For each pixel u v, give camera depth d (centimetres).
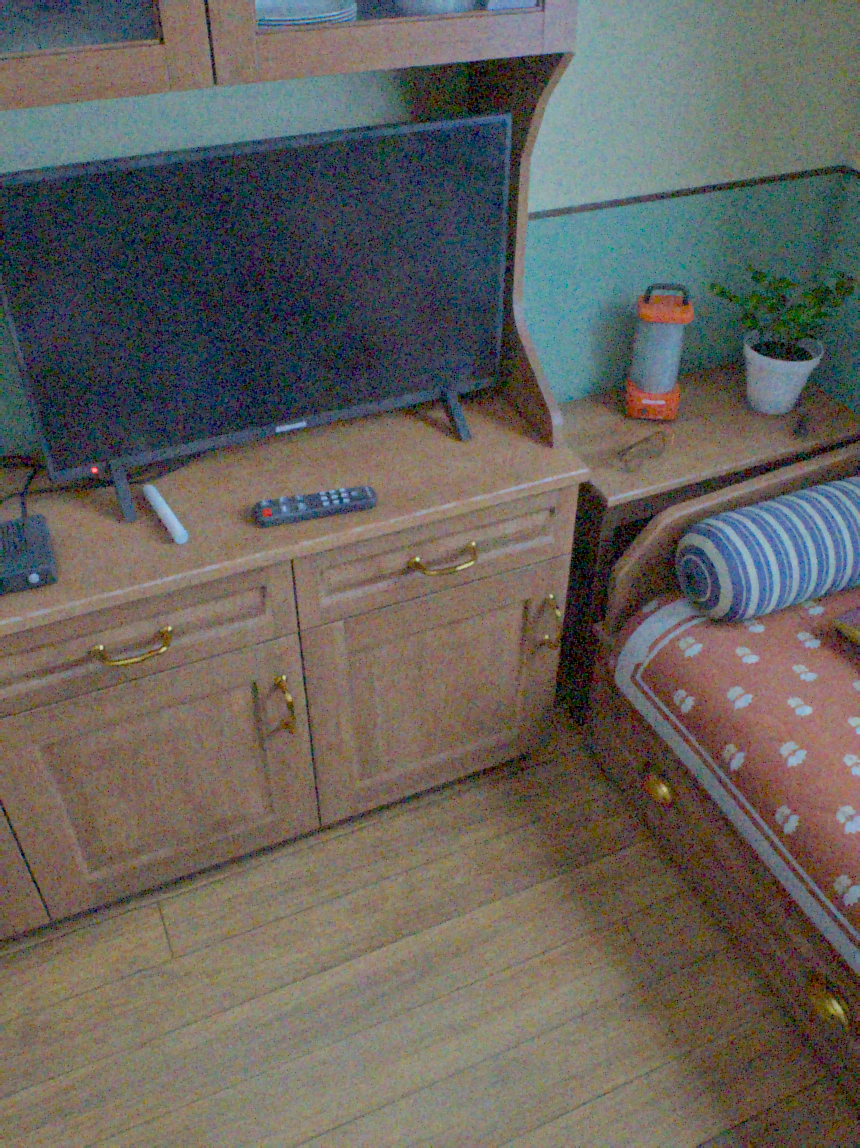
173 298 135.6
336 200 137.2
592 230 180.6
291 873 184.9
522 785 201.1
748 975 169.3
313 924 176.7
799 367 187.9
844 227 200.2
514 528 159.4
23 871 157.5
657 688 167.3
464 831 192.4
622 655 175.6
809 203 198.2
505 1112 151.8
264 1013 163.9
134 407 142.4
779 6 169.9
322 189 135.4
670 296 186.9
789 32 173.7
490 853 188.5
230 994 166.4
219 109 142.3
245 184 130.7
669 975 169.4
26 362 132.2
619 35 161.0
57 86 107.3
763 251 200.5
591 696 195.3
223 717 156.4
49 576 132.4
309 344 148.3
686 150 179.1
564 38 128.0
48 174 120.1
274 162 130.6
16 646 132.6
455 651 170.4
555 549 165.8
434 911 178.9
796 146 188.7
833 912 136.9
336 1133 149.3
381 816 195.1
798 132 187.0
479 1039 160.7
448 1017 163.6
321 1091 154.1
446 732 182.3
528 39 126.2
